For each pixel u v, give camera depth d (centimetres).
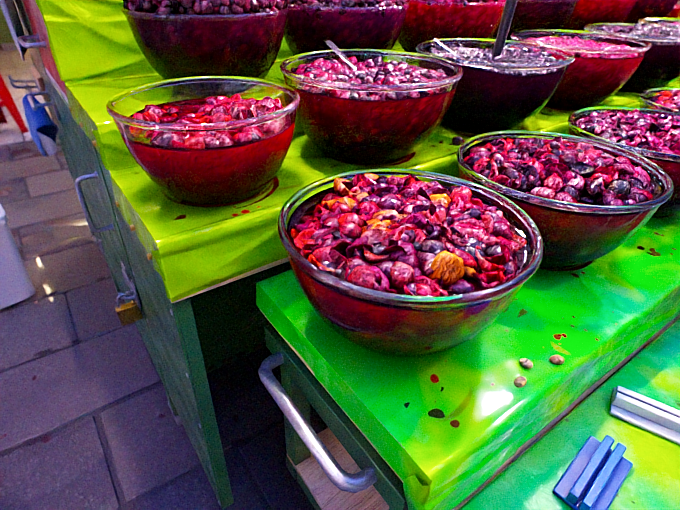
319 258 41.9
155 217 52.2
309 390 55.1
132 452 102.9
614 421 55.1
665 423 53.6
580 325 52.6
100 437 106.2
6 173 231.8
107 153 61.4
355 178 55.5
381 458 46.4
